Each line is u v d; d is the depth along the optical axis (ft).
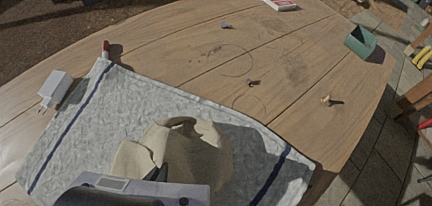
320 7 2.038
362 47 1.426
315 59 1.381
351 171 3.238
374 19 8.421
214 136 0.812
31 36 5.028
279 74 1.235
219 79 1.161
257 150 0.903
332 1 8.537
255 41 1.418
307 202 0.772
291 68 1.283
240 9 1.703
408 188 2.949
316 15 1.867
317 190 0.807
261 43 1.411
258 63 1.275
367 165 3.322
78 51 1.226
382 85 1.324
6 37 4.972
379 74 1.409
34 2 6.880
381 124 4.012
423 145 3.682
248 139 0.932
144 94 1.032
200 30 1.439
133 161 0.771
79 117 0.899
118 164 0.742
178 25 1.463
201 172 0.720
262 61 1.292
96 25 5.389
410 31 9.170
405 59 6.389
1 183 0.590
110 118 0.922
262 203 0.755
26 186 0.616
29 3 6.854
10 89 0.949
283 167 0.859
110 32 1.375
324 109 1.103
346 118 1.077
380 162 3.366
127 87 1.049
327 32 1.673
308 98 1.141
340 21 1.900
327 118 1.065
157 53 1.253
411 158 3.431
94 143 0.829
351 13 8.071
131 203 0.216
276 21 1.643
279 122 1.022
